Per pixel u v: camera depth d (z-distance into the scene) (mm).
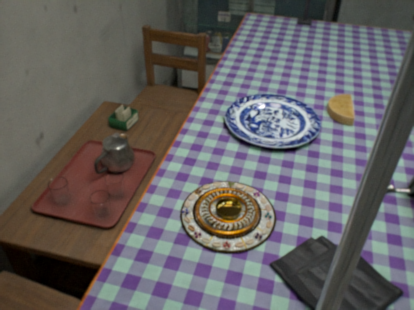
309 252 759
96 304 672
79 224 1275
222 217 813
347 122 1092
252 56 1433
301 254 755
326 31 1631
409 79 284
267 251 765
